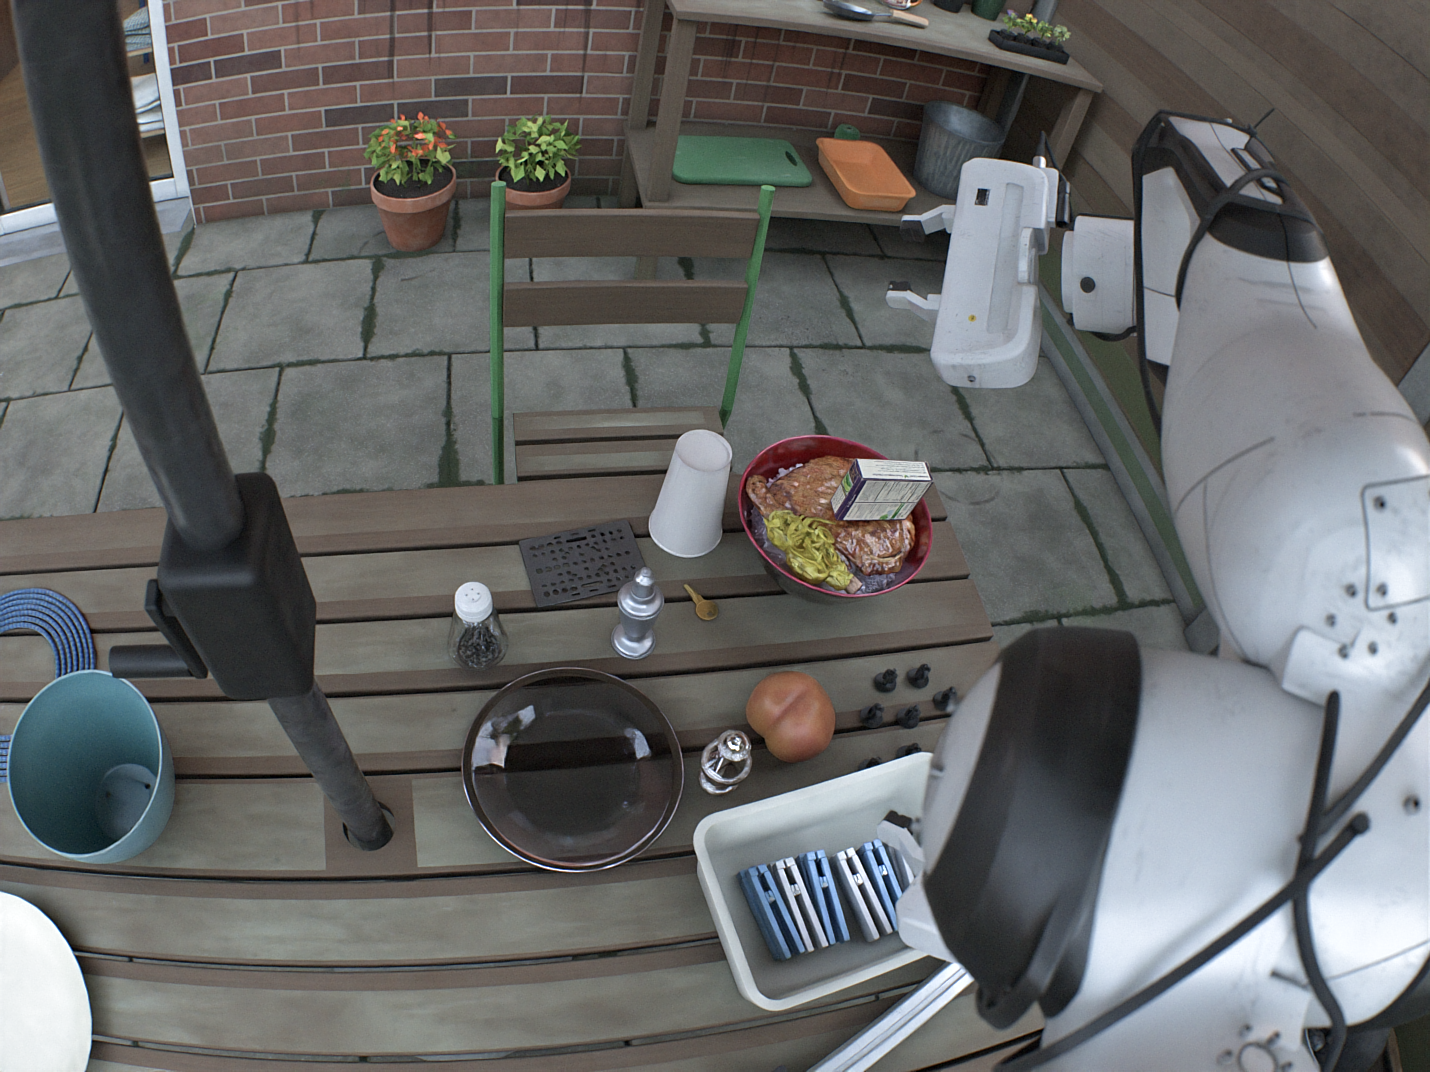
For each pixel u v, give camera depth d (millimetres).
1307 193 1428
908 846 499
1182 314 323
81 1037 542
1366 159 1233
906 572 924
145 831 607
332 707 816
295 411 1966
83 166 203
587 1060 661
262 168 2274
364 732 808
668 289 1330
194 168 2191
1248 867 175
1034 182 614
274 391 1995
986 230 620
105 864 663
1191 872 179
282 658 426
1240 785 183
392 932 699
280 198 2383
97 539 870
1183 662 218
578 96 2351
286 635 417
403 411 2015
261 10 1845
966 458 2215
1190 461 257
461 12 2036
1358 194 1284
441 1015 662
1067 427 2368
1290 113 1411
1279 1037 156
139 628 823
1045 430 2341
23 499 1677
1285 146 1457
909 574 908
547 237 1229
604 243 1258
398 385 2062
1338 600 190
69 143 193
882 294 2580
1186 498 257
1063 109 2098
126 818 692
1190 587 1987
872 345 2421
